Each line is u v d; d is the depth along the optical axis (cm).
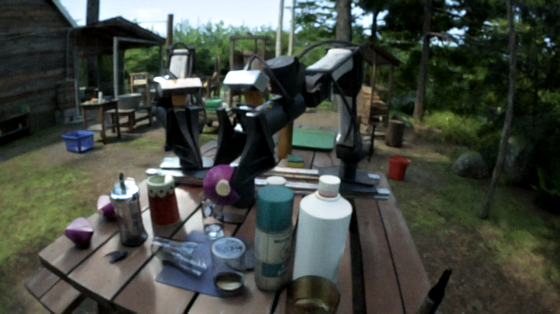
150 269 49.3
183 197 81.6
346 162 89.3
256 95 43.4
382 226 127.7
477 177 314.7
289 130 119.0
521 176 278.8
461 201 247.9
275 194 42.6
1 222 146.3
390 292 84.0
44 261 44.0
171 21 339.3
